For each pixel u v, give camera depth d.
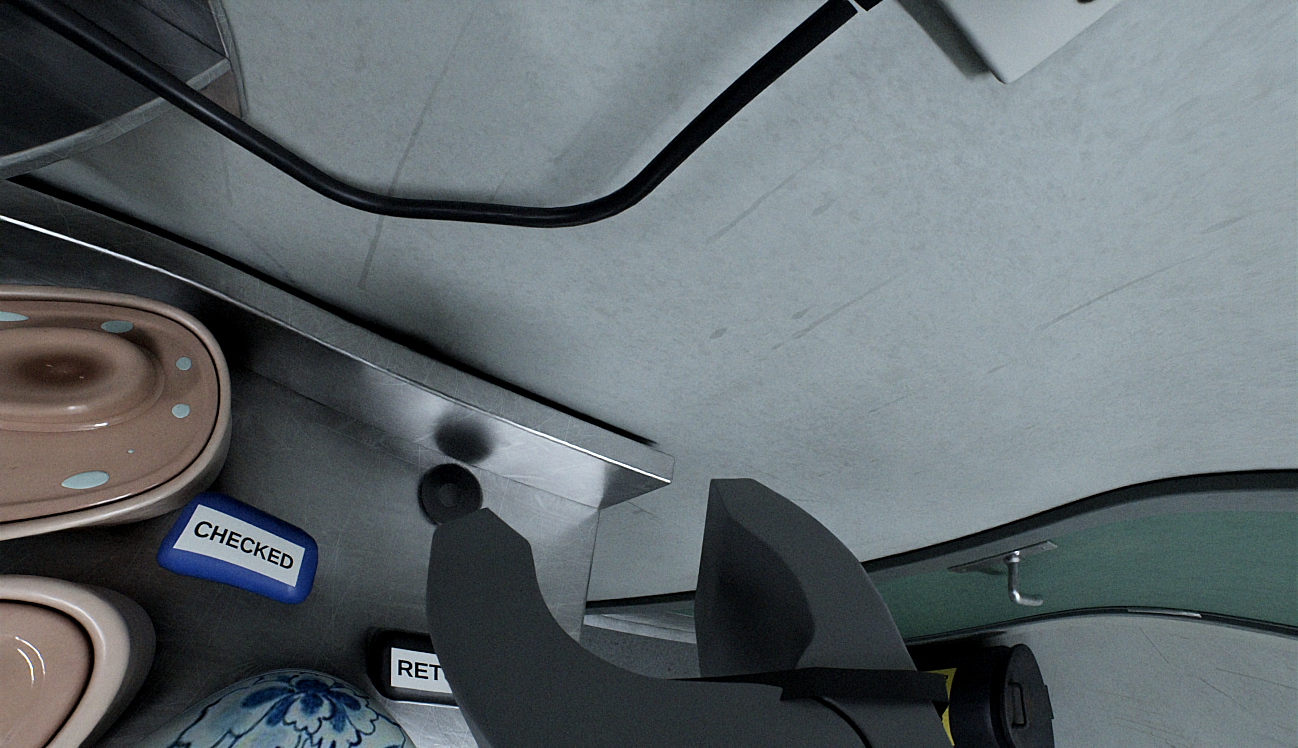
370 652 0.233
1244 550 0.490
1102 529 0.481
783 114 0.158
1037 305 0.210
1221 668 1.173
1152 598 0.839
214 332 0.252
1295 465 0.307
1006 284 0.204
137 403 0.192
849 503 0.440
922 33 0.122
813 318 0.244
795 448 0.360
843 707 0.080
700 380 0.300
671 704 0.081
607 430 0.336
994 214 0.174
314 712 0.183
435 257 0.234
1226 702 1.158
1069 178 0.150
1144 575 0.670
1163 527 0.459
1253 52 0.118
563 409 0.348
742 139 0.169
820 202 0.187
